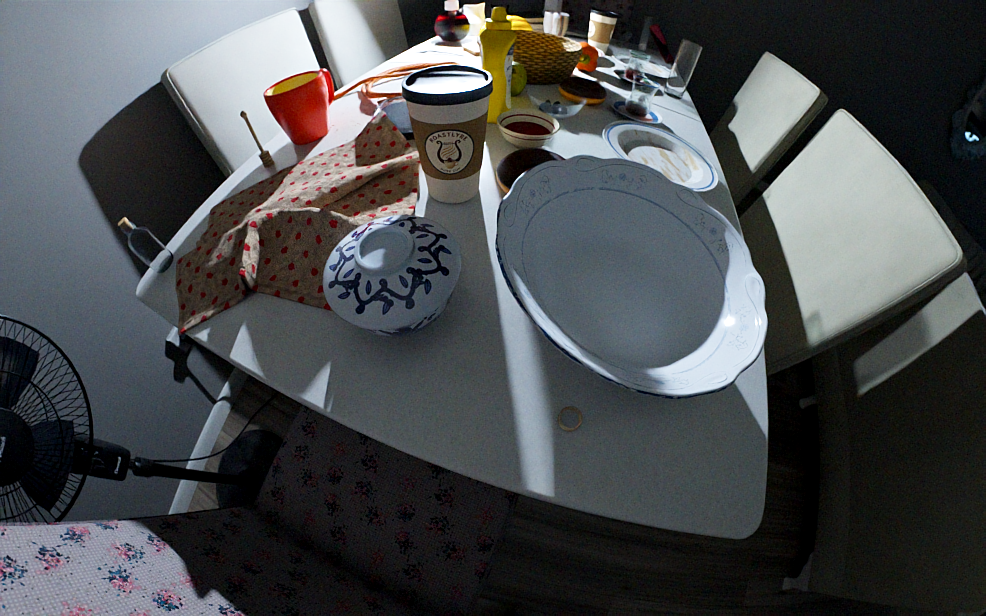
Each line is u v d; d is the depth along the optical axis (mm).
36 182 206
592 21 688
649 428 244
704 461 228
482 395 258
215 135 521
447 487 480
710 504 209
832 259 361
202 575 215
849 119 302
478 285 309
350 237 252
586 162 288
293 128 412
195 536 270
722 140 819
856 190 303
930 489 268
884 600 251
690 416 248
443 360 272
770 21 824
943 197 726
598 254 313
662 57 875
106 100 283
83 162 296
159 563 185
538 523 838
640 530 814
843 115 315
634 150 441
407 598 394
